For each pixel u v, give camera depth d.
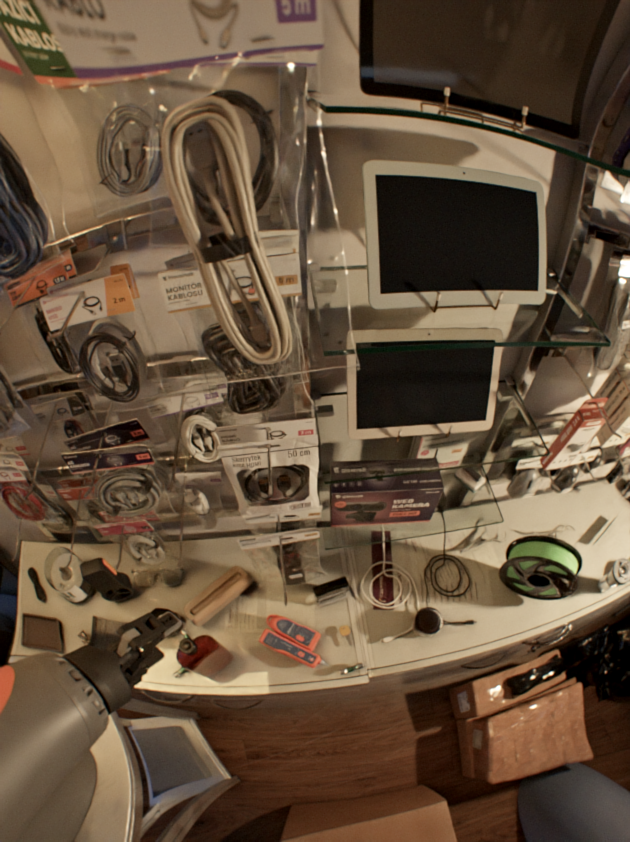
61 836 0.535
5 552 1.130
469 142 0.412
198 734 1.293
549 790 1.048
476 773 1.107
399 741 1.431
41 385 0.572
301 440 0.543
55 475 0.758
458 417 0.654
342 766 1.340
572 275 0.556
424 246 0.435
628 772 1.216
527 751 1.032
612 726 1.308
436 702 1.556
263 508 0.653
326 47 0.297
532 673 1.276
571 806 0.960
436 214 0.420
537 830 1.036
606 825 0.879
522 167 0.439
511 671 1.348
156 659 0.419
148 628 0.351
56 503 0.811
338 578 0.875
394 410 0.636
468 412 0.652
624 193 0.380
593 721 1.331
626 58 0.318
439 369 0.614
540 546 0.821
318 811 1.028
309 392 0.683
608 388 0.734
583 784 0.988
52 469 0.742
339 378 0.709
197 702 1.103
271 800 1.169
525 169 0.441
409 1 0.234
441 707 1.538
